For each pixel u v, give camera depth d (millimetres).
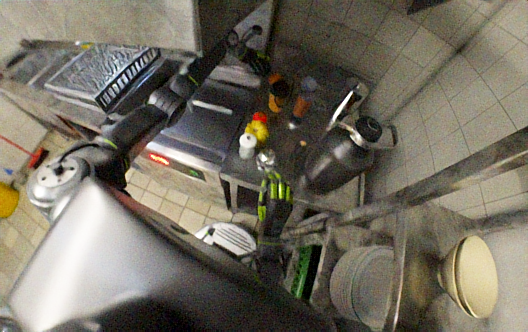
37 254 99
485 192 319
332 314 477
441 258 257
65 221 118
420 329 197
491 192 302
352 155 454
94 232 120
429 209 302
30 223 1068
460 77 454
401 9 456
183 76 433
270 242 401
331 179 548
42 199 137
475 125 384
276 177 440
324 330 111
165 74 939
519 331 146
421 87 681
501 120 298
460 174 190
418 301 220
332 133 494
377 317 375
